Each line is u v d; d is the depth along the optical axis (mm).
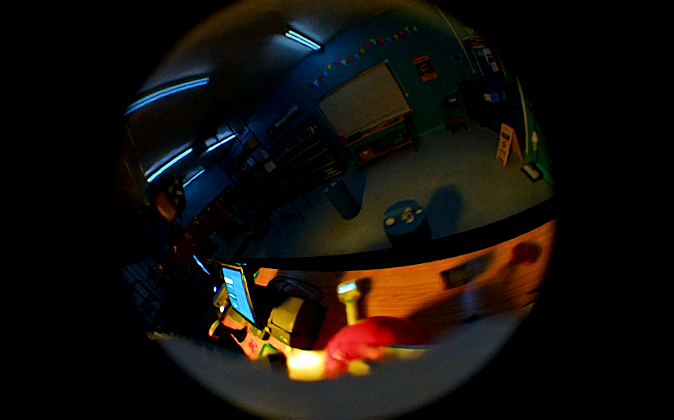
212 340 1713
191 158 3223
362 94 3210
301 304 439
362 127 3802
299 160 4660
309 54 2646
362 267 1676
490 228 971
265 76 2571
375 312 417
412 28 1590
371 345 196
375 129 3213
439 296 333
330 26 1725
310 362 352
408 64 2301
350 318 416
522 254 191
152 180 1938
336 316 477
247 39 1123
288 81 3321
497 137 1555
